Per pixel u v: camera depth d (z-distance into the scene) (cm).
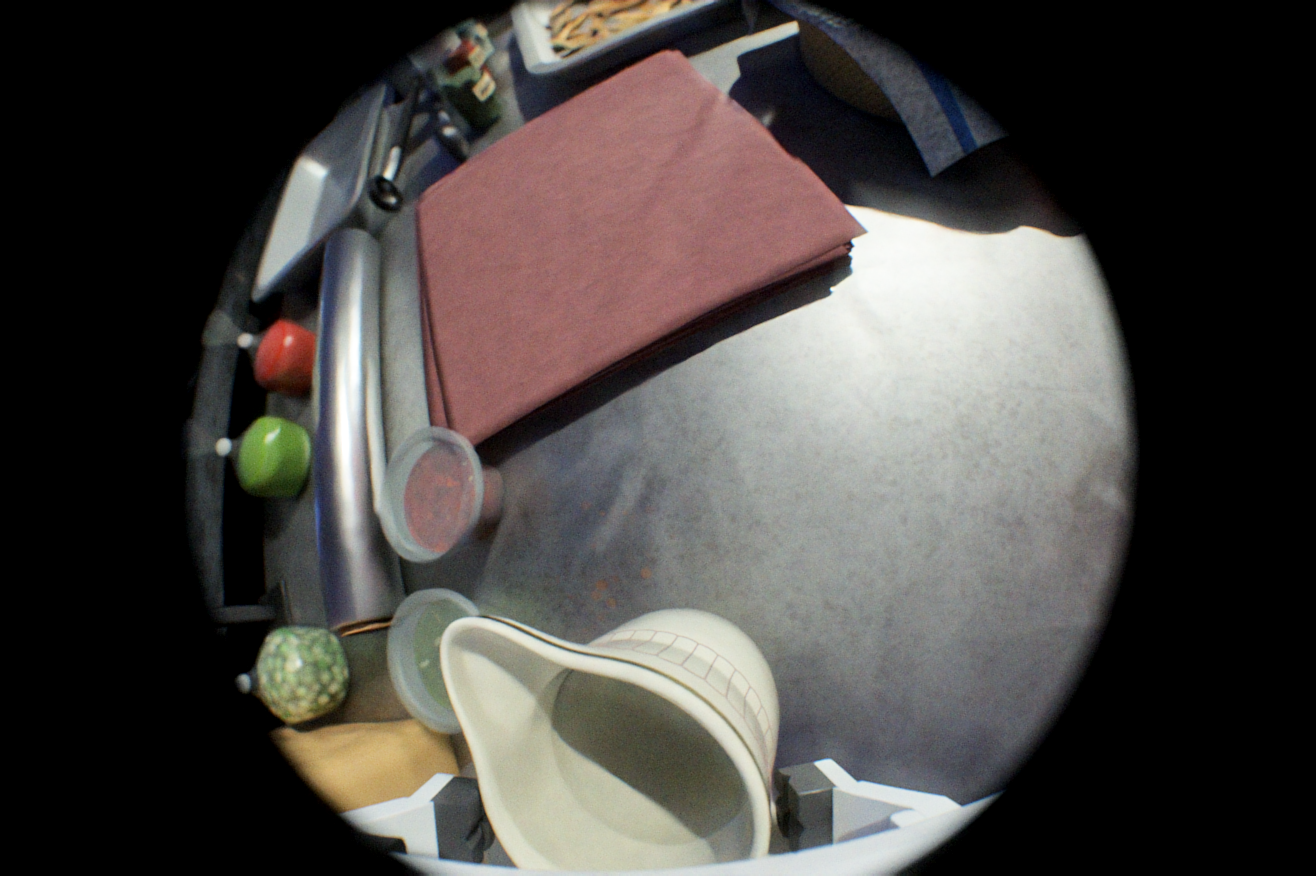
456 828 6.6
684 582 16.3
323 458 18.8
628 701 14.6
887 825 5.9
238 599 36.7
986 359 14.4
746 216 17.3
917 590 13.6
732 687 8.6
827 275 17.1
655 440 18.0
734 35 22.8
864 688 13.5
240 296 30.2
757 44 21.9
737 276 16.8
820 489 15.5
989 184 15.5
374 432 21.3
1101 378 12.6
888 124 17.8
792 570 15.2
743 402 17.1
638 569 17.0
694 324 17.7
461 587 19.5
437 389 20.8
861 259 16.8
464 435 19.4
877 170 17.4
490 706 8.7
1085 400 12.7
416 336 24.5
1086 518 12.0
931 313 15.4
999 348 14.3
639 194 19.4
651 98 21.2
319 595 23.0
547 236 20.7
